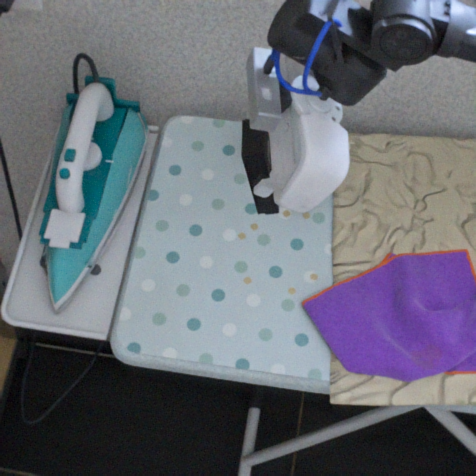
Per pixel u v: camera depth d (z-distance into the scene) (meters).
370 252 1.331
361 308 1.265
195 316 1.278
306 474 2.086
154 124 1.559
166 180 1.387
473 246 1.341
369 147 1.422
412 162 1.410
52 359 2.211
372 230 1.349
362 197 1.377
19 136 1.633
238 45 1.391
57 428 2.126
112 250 1.345
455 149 1.424
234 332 1.268
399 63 0.964
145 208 1.365
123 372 2.200
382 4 0.944
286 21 0.979
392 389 1.228
